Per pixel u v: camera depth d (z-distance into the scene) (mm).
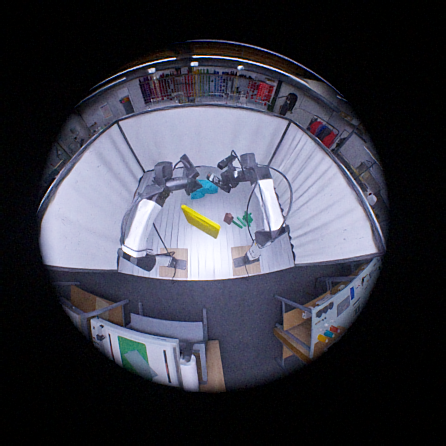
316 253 513
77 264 301
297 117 2805
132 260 241
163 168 306
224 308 1191
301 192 669
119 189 691
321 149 414
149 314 1062
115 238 666
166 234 765
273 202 324
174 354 404
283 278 1373
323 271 1375
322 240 476
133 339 417
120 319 818
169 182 366
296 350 494
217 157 991
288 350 663
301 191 664
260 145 853
